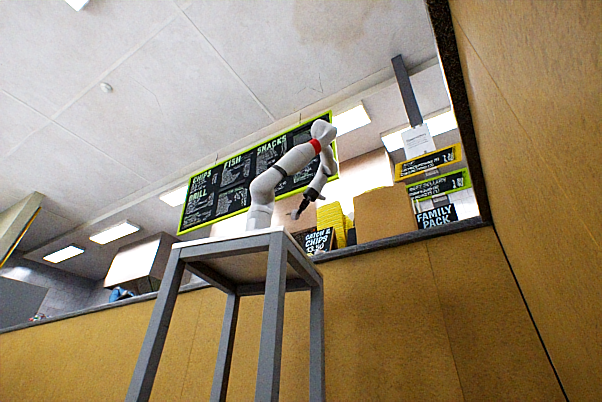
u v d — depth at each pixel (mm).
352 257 1280
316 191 1553
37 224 5900
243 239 841
